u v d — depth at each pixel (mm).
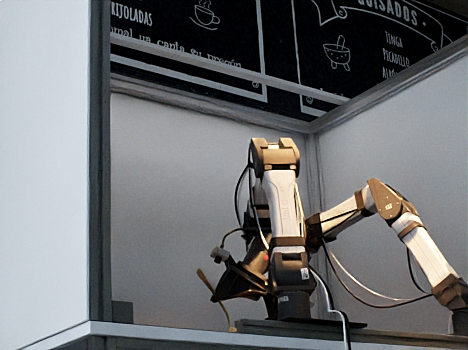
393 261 2841
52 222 1563
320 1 4644
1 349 1666
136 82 2843
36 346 1551
